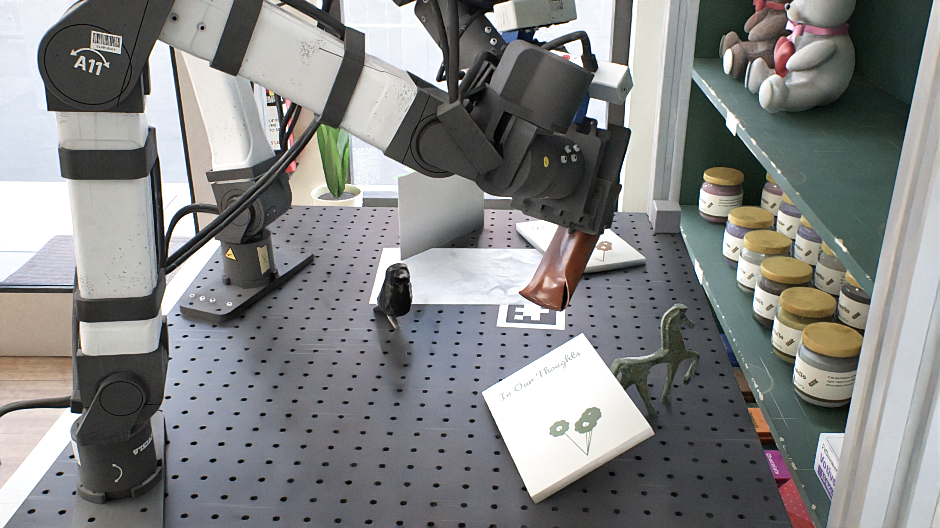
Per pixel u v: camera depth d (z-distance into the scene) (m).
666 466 0.844
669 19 1.249
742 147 1.859
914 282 0.454
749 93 1.544
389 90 0.694
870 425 0.499
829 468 1.067
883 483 0.504
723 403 0.937
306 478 0.828
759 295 1.424
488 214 1.402
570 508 0.791
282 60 0.675
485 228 1.353
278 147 2.385
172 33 0.642
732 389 0.961
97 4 0.614
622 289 1.171
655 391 0.957
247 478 0.828
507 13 0.842
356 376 0.986
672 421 0.908
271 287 1.167
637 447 0.870
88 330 0.720
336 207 1.429
